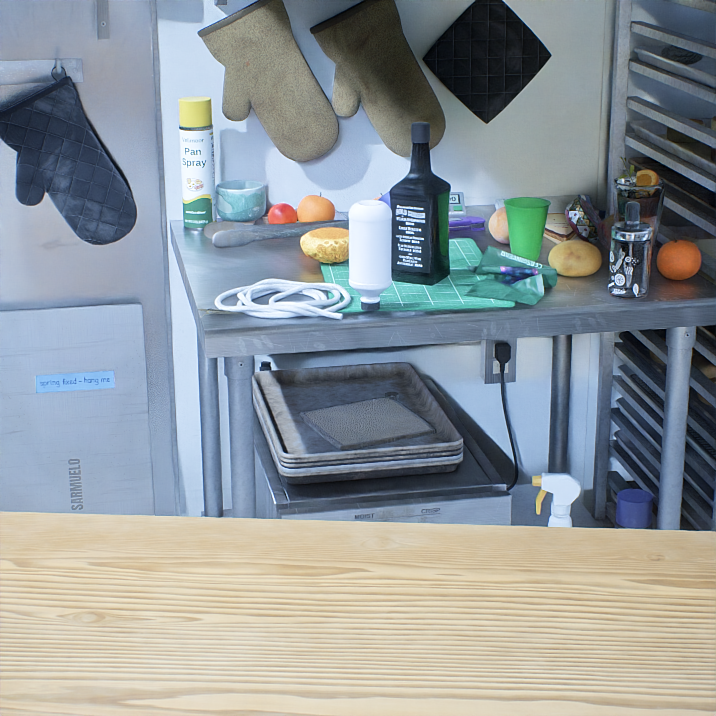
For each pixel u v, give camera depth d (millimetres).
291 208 2935
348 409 2855
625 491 2709
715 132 2699
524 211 2673
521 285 2546
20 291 3065
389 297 2498
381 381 3030
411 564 1381
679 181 2946
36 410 3078
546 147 3181
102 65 2954
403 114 3019
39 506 3110
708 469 2789
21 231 3027
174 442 3229
